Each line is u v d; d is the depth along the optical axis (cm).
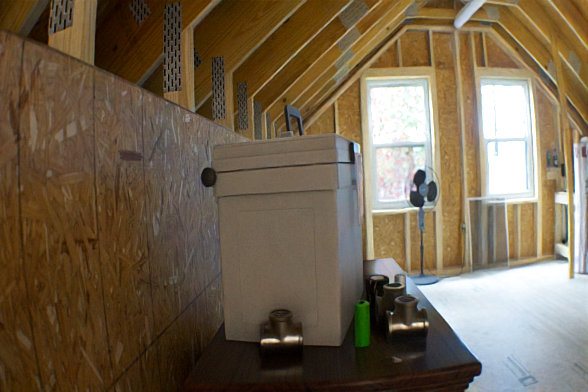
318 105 513.6
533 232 499.4
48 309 45.0
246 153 76.5
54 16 57.9
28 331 39.8
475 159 502.6
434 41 500.4
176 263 98.0
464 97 500.6
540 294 360.5
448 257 509.7
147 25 118.6
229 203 78.3
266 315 77.0
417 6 465.8
